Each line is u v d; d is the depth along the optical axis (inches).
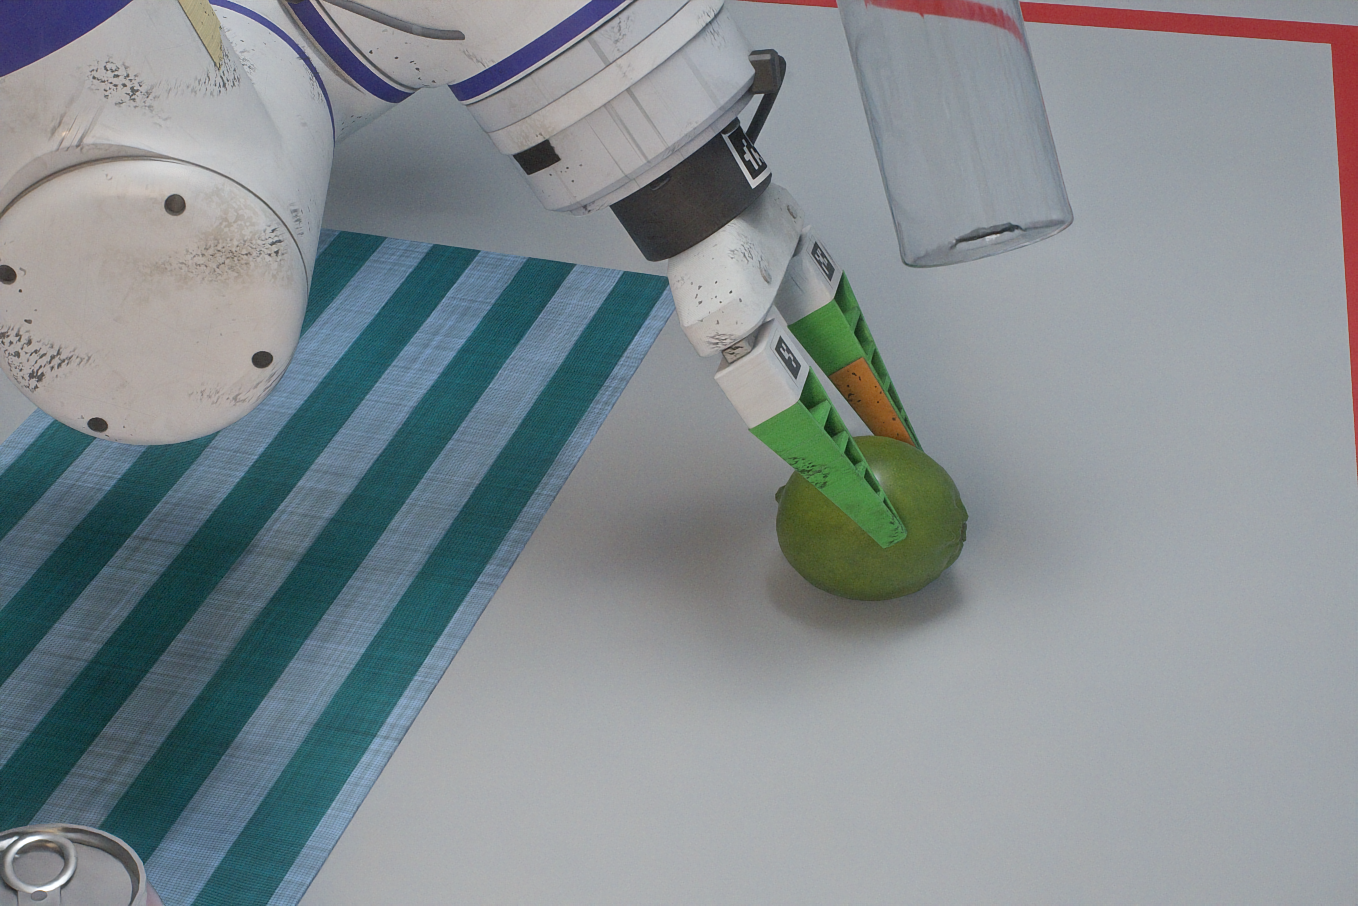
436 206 55.69
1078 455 47.92
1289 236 55.16
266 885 37.86
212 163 34.91
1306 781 40.29
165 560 44.58
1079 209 56.04
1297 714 41.67
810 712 41.52
